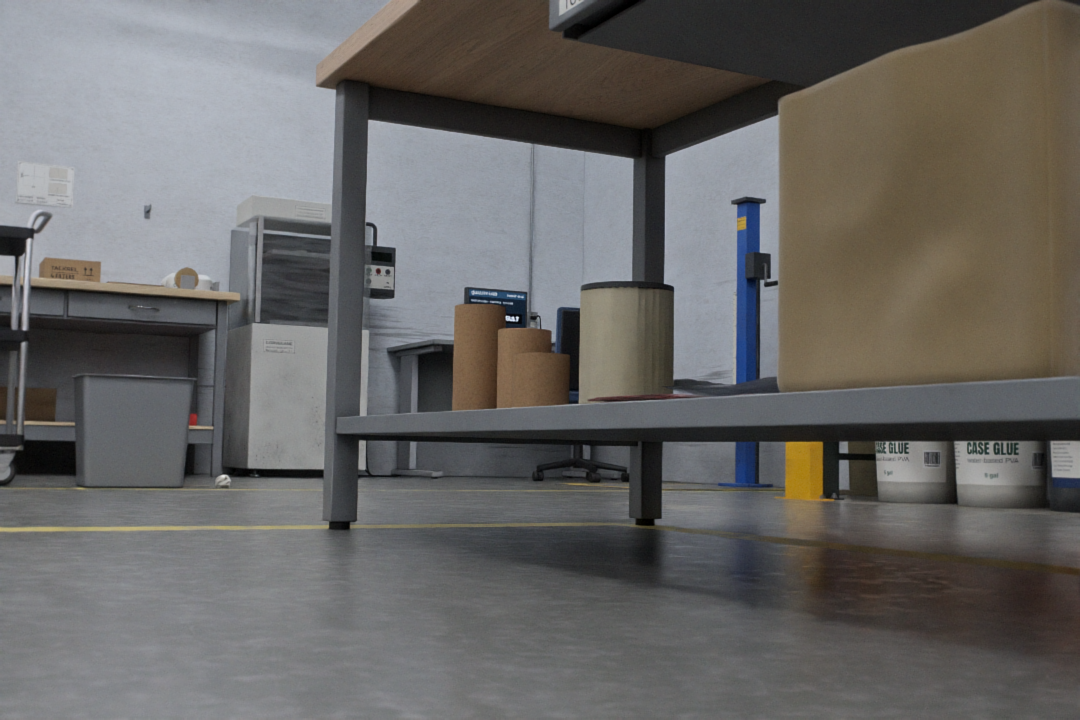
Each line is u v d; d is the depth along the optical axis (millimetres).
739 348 5904
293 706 684
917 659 882
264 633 953
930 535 2349
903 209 1058
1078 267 923
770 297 6196
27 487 4042
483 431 1685
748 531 2390
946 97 1009
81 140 6507
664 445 6970
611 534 2231
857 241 1107
